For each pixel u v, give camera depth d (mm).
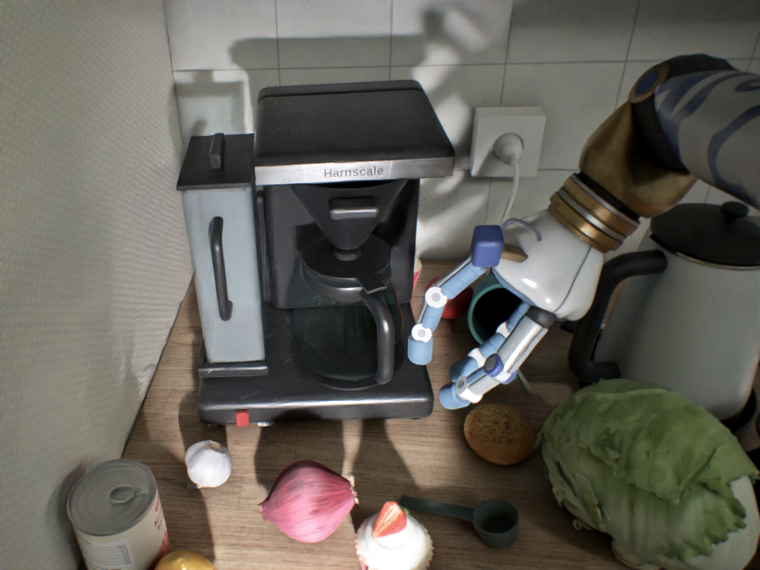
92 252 662
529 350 489
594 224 465
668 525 516
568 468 584
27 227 533
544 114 873
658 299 669
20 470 527
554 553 618
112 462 596
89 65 648
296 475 618
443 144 592
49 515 578
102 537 538
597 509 553
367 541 583
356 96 704
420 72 891
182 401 811
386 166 591
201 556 563
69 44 603
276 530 654
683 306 652
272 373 778
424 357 560
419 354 559
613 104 887
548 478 647
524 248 481
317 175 596
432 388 807
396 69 892
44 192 560
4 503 504
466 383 518
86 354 651
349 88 725
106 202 696
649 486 522
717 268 623
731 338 650
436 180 973
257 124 662
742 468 518
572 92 884
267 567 622
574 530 637
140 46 795
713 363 664
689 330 657
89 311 656
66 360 607
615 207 460
